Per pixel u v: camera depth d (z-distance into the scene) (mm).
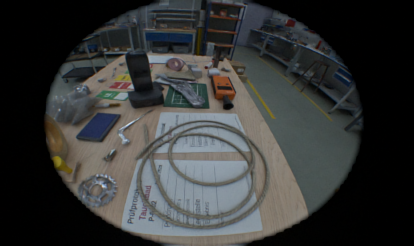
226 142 306
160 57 716
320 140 1527
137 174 224
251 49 5315
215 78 501
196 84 507
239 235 168
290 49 3838
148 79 334
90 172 219
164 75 509
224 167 257
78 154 242
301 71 3088
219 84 465
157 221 175
